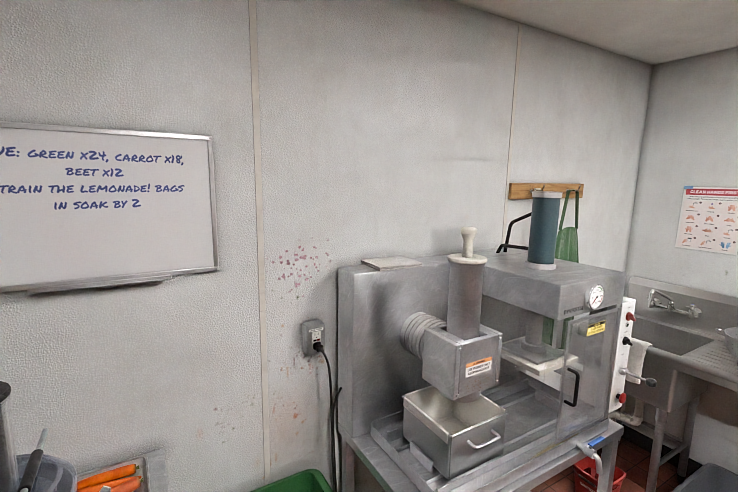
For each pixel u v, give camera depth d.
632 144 2.424
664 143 2.376
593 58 2.093
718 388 2.243
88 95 1.032
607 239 2.450
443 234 1.745
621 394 1.545
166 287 1.199
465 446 1.259
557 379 2.407
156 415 1.243
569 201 2.186
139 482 1.075
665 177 2.384
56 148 1.005
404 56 1.500
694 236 2.278
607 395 1.494
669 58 2.269
